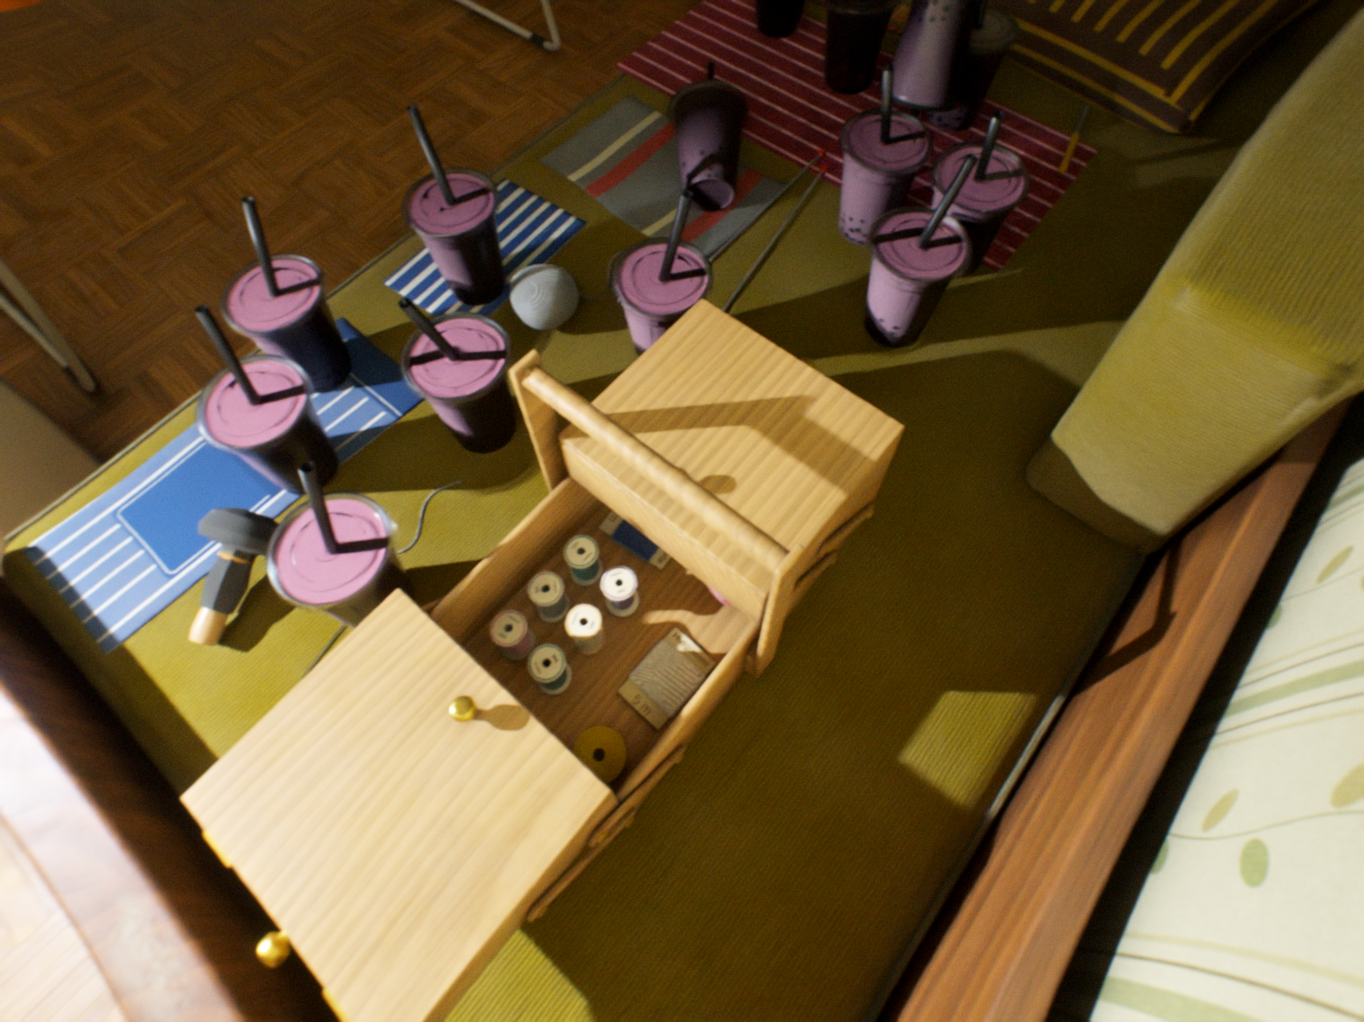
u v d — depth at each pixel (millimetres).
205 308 627
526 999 574
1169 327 538
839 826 626
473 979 492
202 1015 512
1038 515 754
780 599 516
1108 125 1024
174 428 827
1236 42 966
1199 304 509
